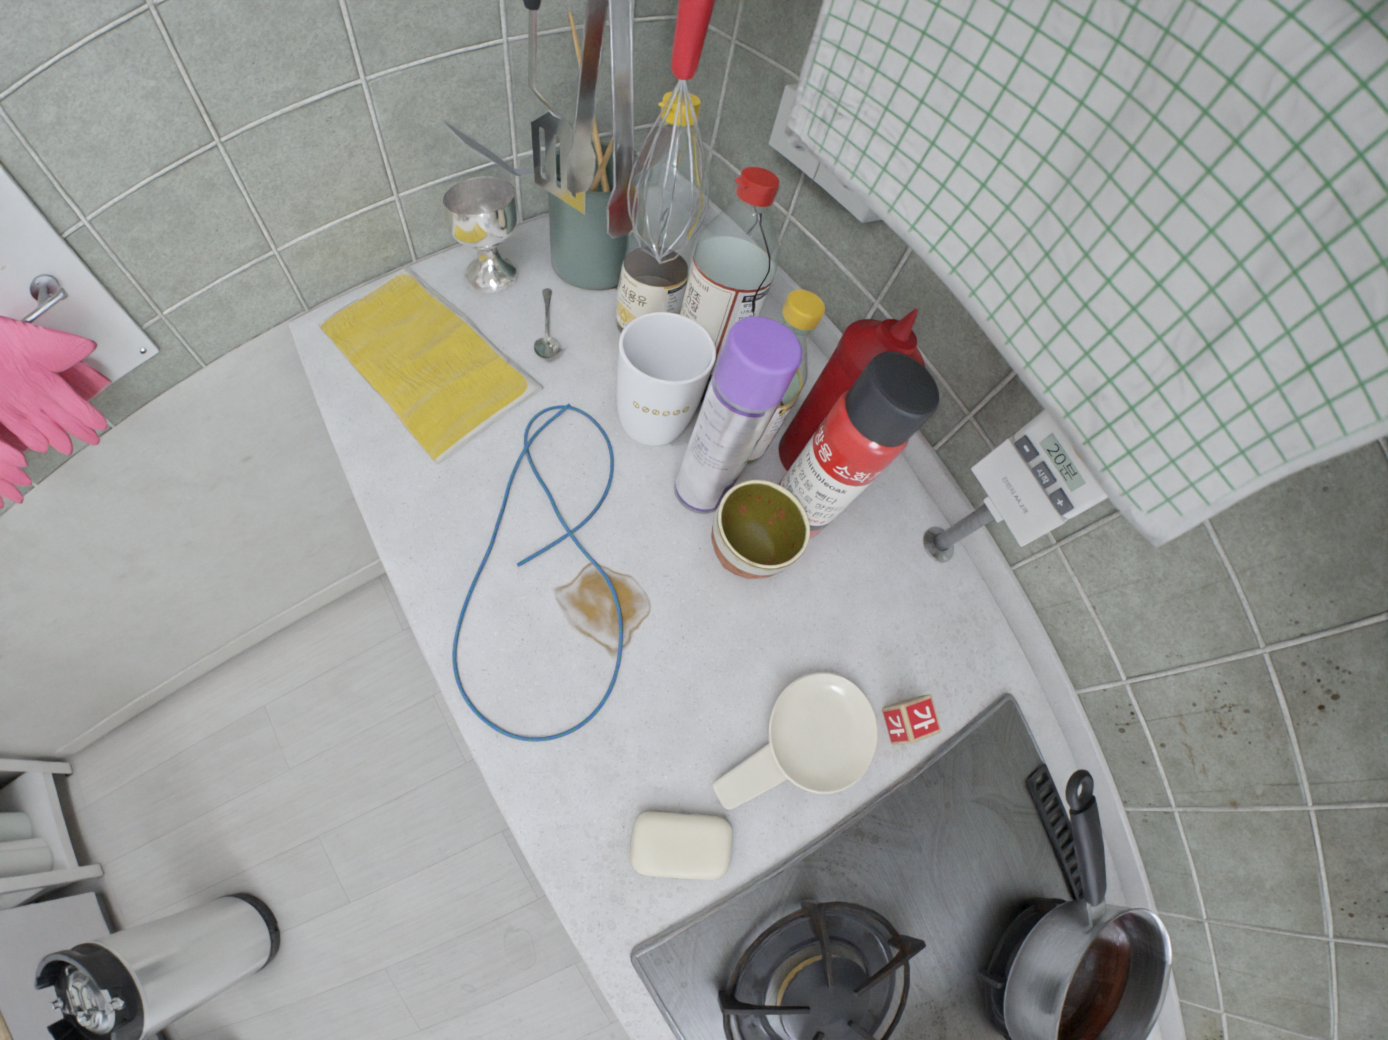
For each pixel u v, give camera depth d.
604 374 0.604
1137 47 0.055
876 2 0.108
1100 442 0.140
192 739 1.343
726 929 0.457
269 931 1.171
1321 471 0.166
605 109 0.542
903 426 0.343
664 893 0.474
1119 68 0.065
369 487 0.571
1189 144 0.060
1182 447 0.112
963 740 0.495
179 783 1.312
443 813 1.307
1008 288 0.145
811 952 0.446
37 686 0.960
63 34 0.192
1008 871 0.460
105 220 0.371
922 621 0.534
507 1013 1.185
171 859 1.260
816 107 0.164
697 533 0.556
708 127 0.549
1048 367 0.145
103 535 0.755
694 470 0.497
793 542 0.505
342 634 1.414
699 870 0.454
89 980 0.656
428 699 1.374
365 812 1.305
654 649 0.528
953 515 0.548
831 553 0.552
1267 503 0.215
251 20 0.279
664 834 0.462
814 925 0.455
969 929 0.447
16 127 0.232
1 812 1.146
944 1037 0.419
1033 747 0.491
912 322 0.356
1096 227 0.101
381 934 1.231
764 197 0.344
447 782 1.325
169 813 1.291
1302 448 0.074
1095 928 0.333
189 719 1.356
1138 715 0.397
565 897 0.474
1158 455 0.121
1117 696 0.420
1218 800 0.315
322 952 1.214
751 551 0.541
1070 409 0.145
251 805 1.303
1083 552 0.408
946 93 0.115
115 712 1.278
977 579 0.546
